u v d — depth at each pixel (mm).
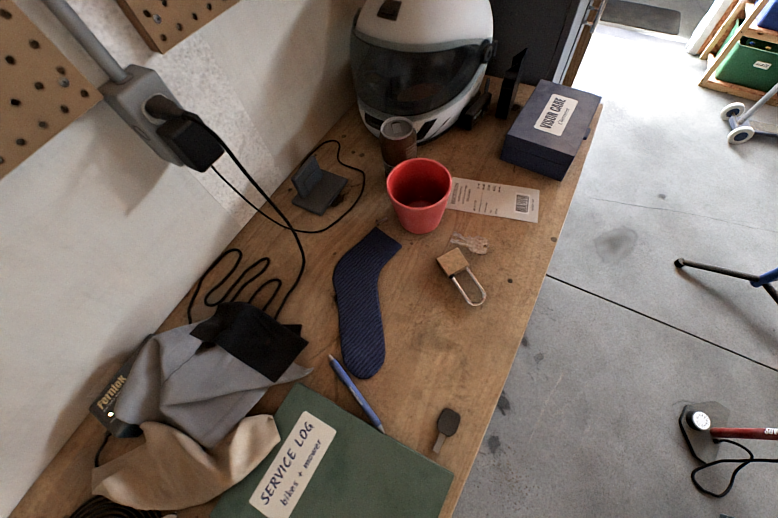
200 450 384
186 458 386
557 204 555
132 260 427
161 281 481
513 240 528
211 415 412
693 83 2007
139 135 366
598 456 1101
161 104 319
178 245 484
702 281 1368
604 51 2242
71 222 344
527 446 1139
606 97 1996
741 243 1437
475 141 644
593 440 1127
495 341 453
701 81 1963
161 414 424
